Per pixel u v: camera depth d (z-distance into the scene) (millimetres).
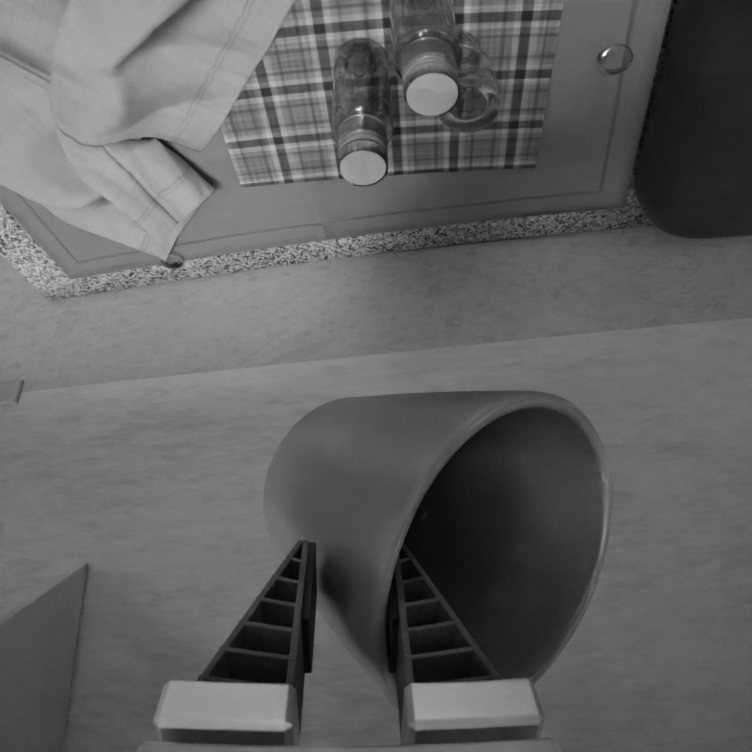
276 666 131
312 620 159
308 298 530
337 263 543
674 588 374
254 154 423
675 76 341
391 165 437
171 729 108
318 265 545
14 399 526
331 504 179
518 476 232
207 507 453
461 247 530
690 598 369
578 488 214
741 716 332
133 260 525
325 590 177
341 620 169
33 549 458
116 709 391
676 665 352
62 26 305
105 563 443
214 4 317
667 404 434
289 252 530
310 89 377
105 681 401
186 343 528
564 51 356
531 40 347
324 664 387
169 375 515
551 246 516
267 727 109
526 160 434
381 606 150
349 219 491
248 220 487
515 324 485
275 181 447
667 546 387
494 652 210
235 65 355
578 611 210
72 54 313
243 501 451
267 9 324
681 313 467
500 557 237
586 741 341
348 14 331
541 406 178
